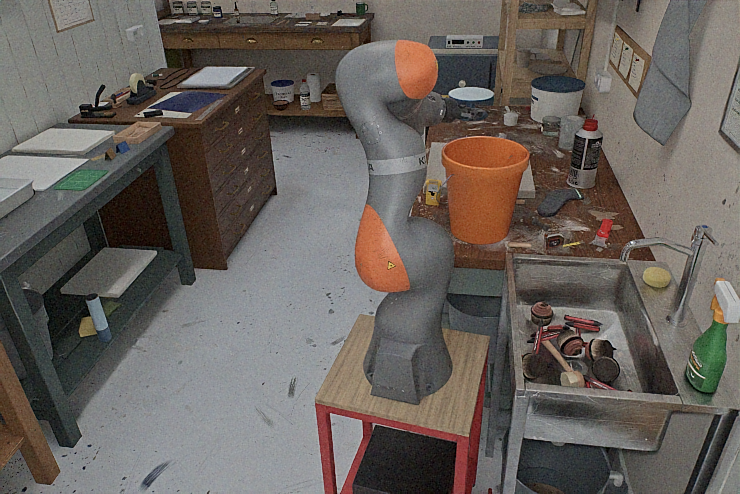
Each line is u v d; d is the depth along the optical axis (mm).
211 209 3022
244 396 2393
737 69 1260
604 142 2465
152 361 2592
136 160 2437
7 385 1822
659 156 1764
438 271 1359
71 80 2910
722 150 1337
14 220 1953
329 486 1661
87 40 3015
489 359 2203
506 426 2036
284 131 5109
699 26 1513
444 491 1701
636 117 1657
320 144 4815
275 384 2447
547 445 1873
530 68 3171
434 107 1676
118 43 3282
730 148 1298
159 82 3404
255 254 3350
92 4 3038
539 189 2154
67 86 2884
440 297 1417
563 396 1216
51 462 2046
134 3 3416
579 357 1549
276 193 4003
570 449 1838
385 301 1485
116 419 2306
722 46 1369
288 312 2871
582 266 1647
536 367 1452
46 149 2469
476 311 2354
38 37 2671
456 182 1736
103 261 2905
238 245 3443
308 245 3419
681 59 1508
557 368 1516
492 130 2701
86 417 2320
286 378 2476
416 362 1436
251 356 2602
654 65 1567
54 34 2773
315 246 3407
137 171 2523
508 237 1861
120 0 3278
